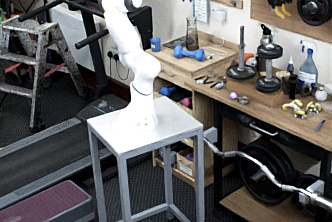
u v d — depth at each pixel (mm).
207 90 3275
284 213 3460
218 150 3208
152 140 2854
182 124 2976
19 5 5909
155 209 3529
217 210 3619
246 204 3549
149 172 4107
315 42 3271
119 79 4959
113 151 2835
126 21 2669
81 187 3987
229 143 3942
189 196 3847
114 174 4063
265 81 3066
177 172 3971
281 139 2982
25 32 4891
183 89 3950
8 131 4692
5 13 5353
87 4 4049
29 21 4707
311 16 3117
